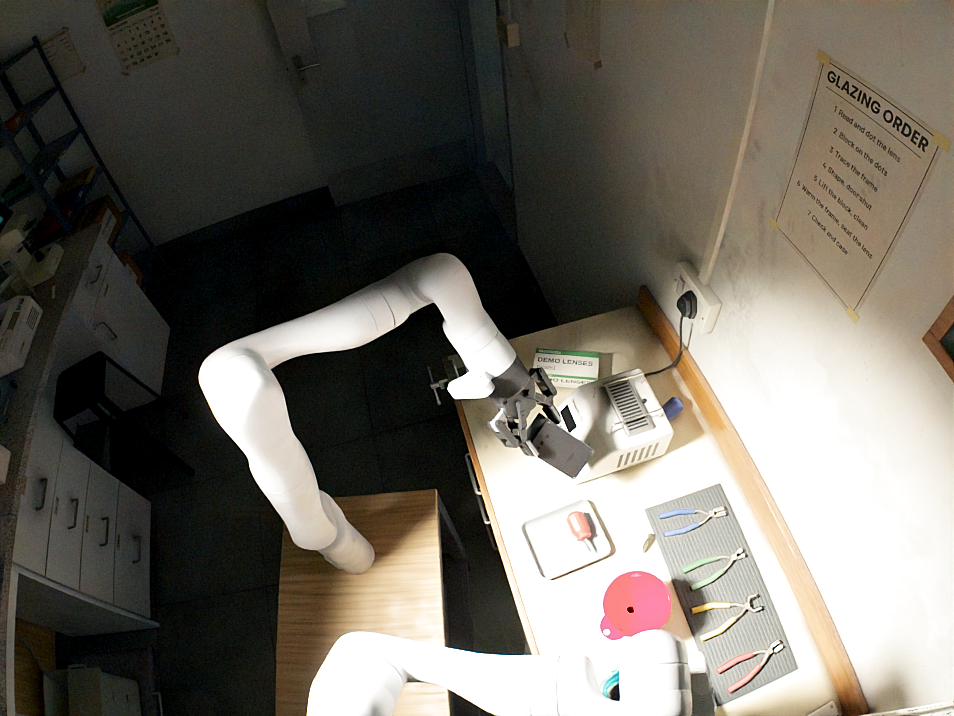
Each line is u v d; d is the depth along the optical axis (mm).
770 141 662
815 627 791
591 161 1380
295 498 765
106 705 1301
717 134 786
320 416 2284
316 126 2742
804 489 811
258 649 1679
